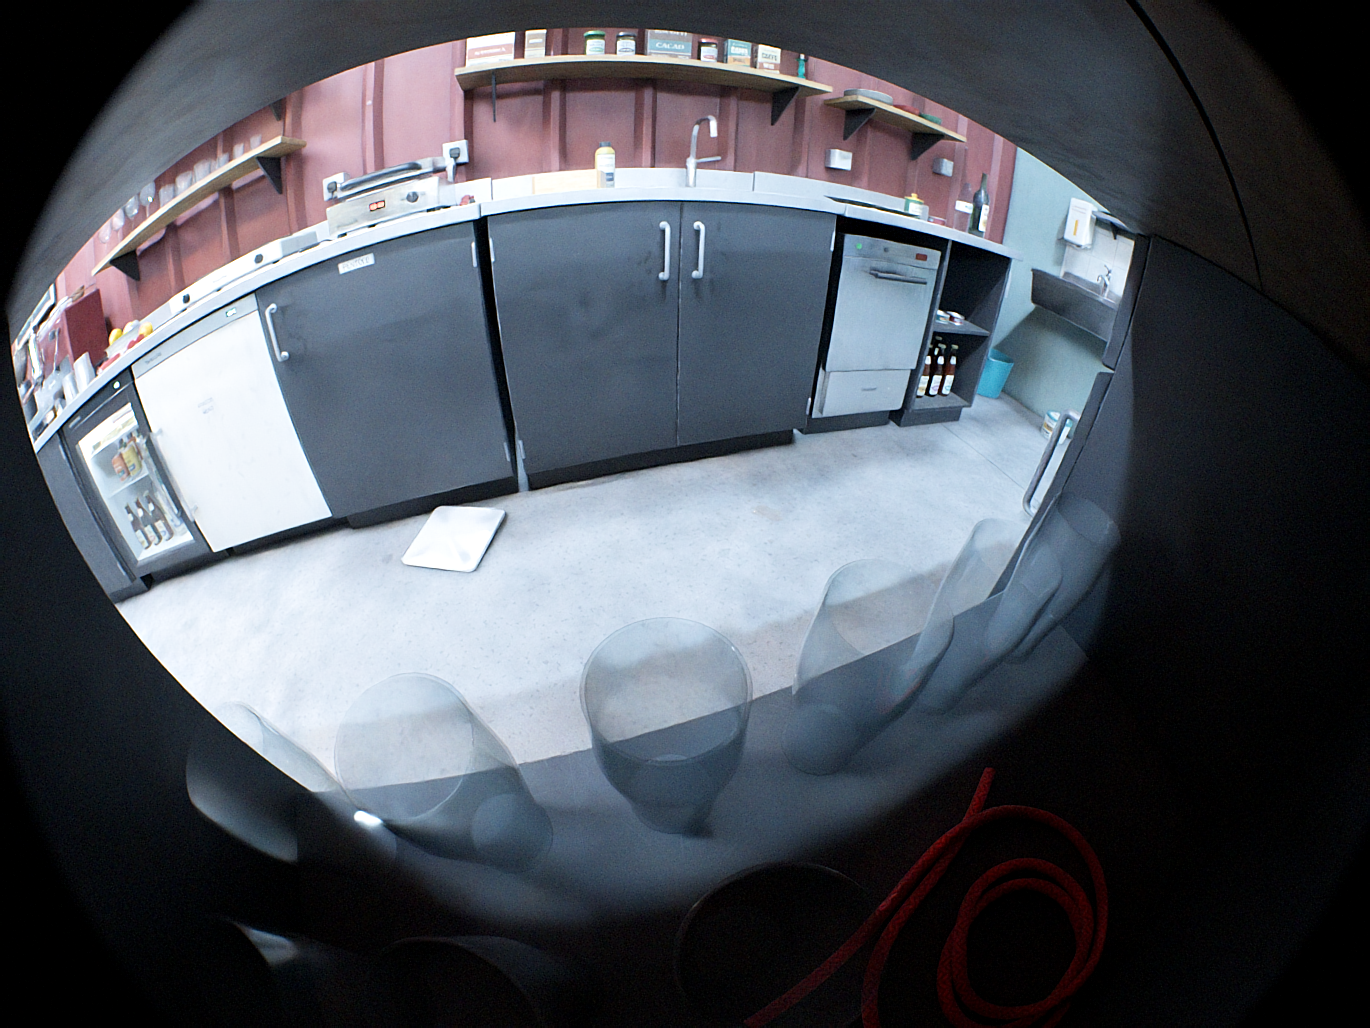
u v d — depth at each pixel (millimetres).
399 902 201
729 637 1054
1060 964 155
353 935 167
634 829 275
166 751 112
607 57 872
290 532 1195
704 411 1436
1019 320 2188
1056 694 350
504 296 992
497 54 774
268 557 1131
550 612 1082
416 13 52
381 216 782
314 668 865
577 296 1066
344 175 904
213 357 687
